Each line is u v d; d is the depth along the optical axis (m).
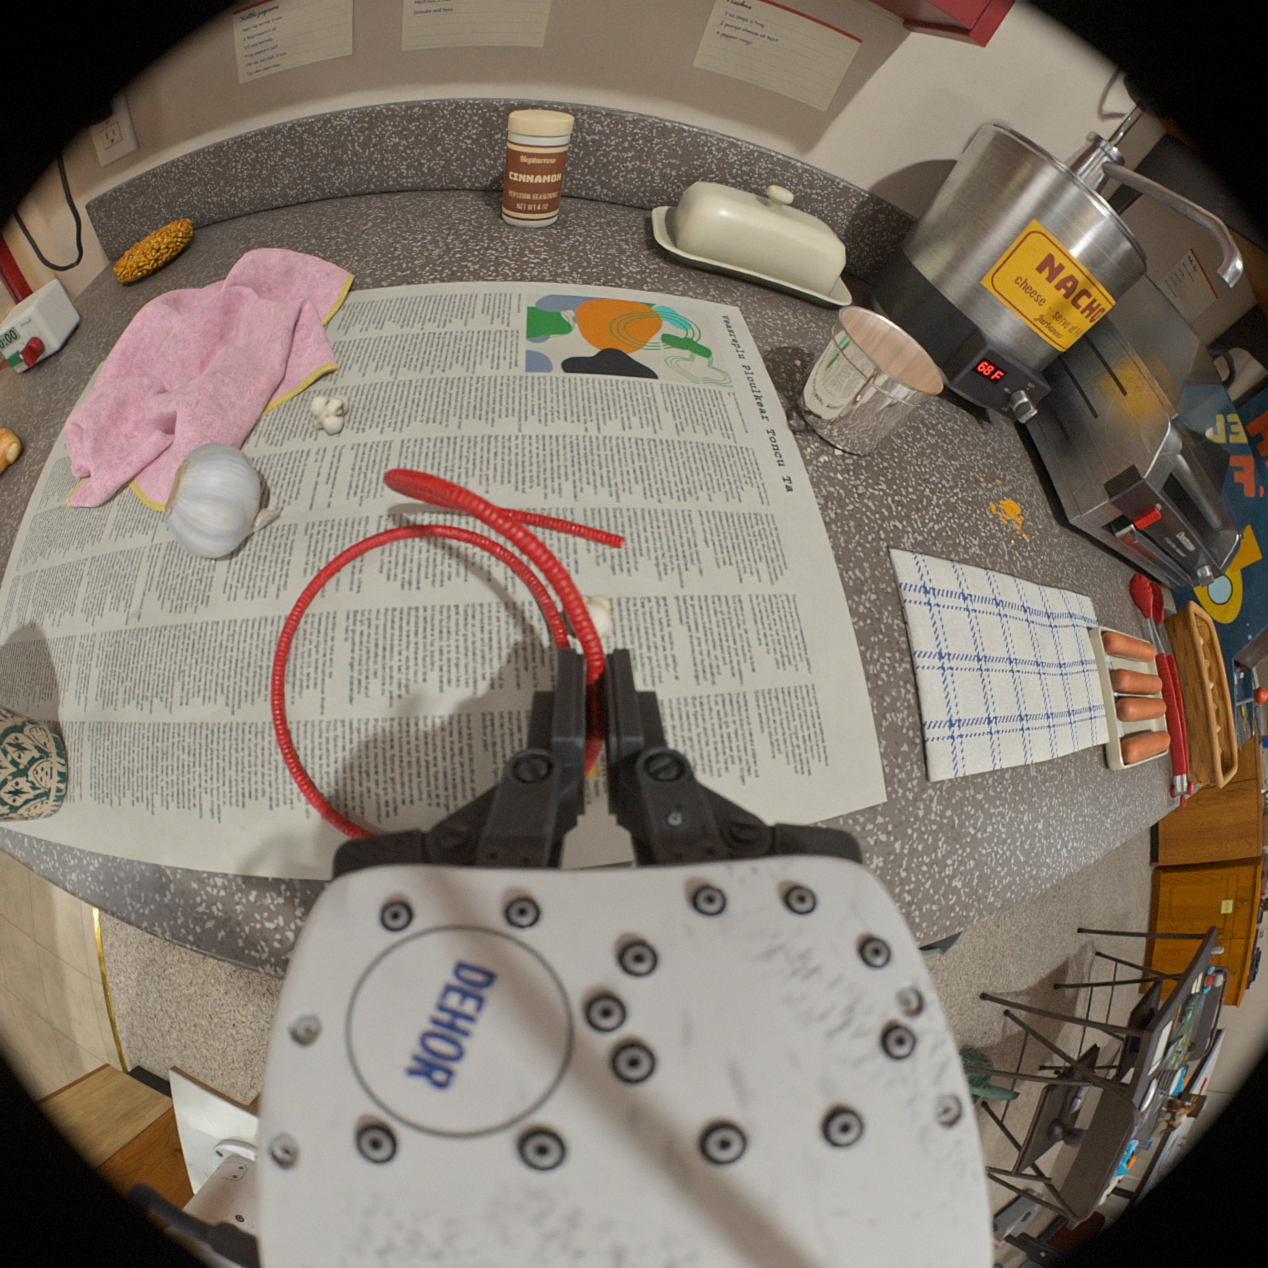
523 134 0.202
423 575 0.181
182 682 0.141
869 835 0.190
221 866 0.126
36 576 0.123
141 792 0.122
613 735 0.103
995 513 0.291
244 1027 0.639
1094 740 0.247
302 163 0.216
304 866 0.136
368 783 0.152
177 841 0.122
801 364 0.286
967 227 0.206
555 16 0.140
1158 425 0.197
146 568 0.148
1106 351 0.230
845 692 0.207
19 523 0.123
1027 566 0.285
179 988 0.611
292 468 0.181
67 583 0.130
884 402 0.215
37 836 0.091
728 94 0.216
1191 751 0.277
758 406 0.256
